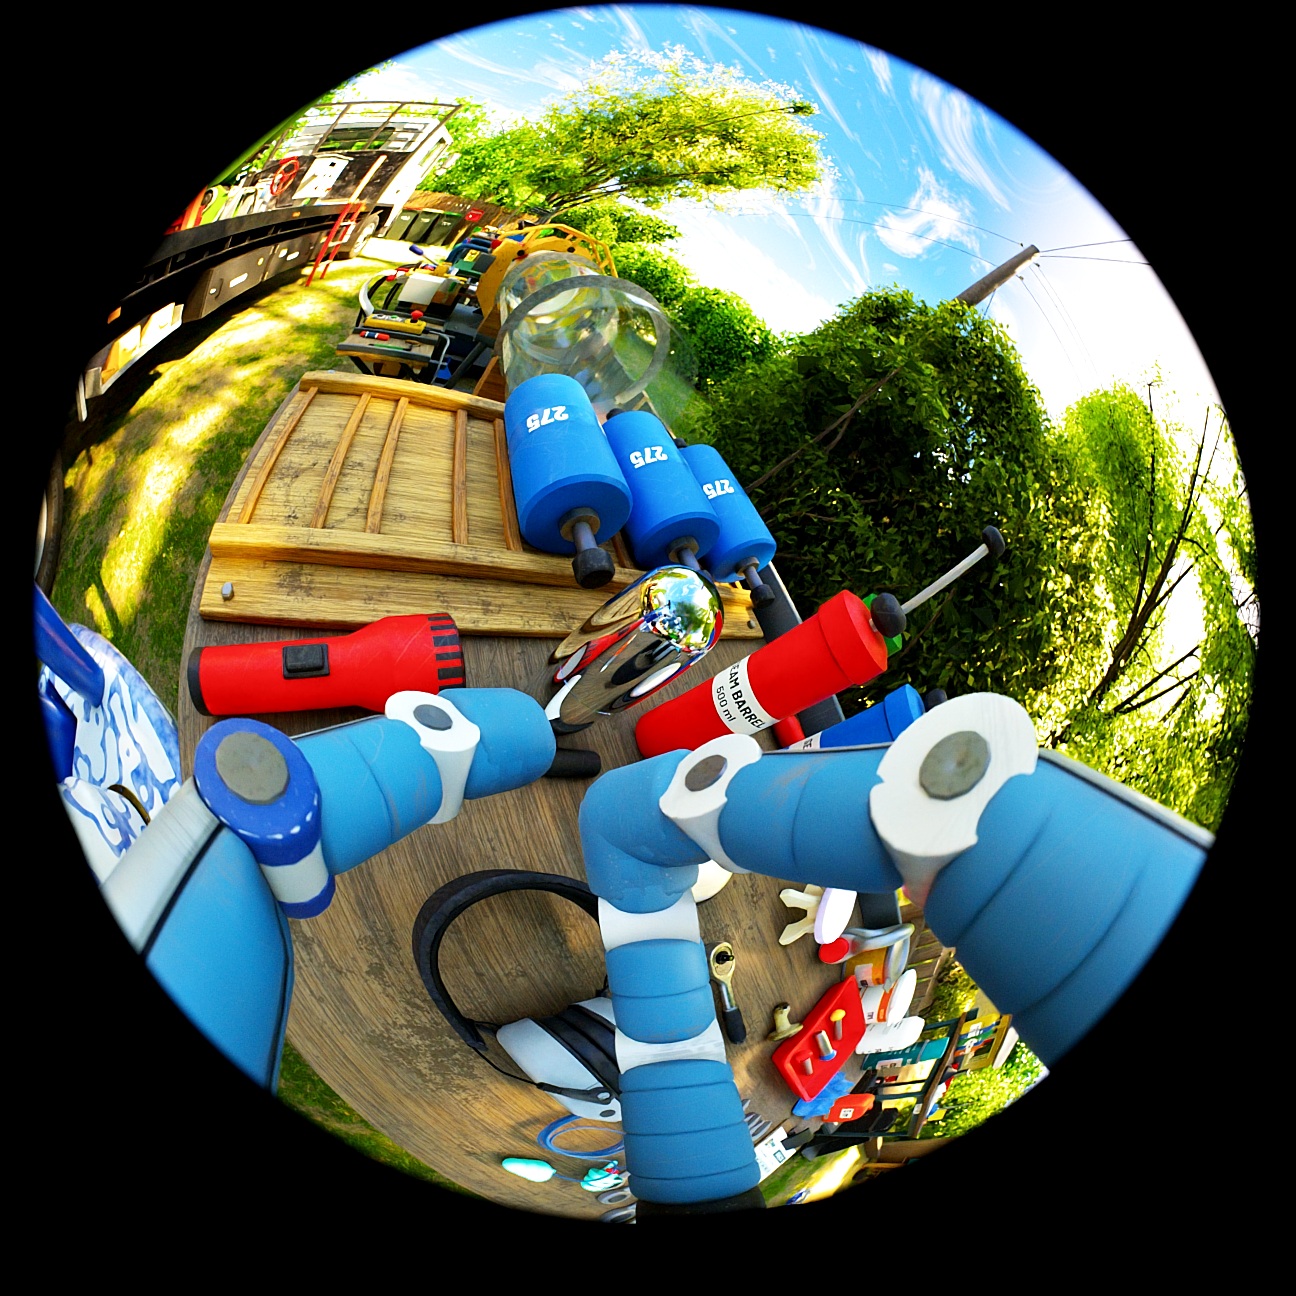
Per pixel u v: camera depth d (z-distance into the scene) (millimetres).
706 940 215
